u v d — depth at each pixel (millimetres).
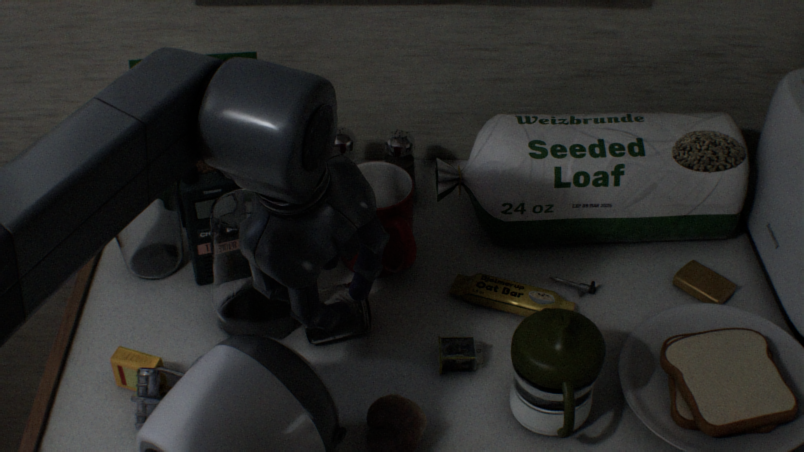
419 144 1215
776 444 879
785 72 1146
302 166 679
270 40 1123
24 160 575
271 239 771
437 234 1121
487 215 1072
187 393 783
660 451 893
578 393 863
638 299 1043
